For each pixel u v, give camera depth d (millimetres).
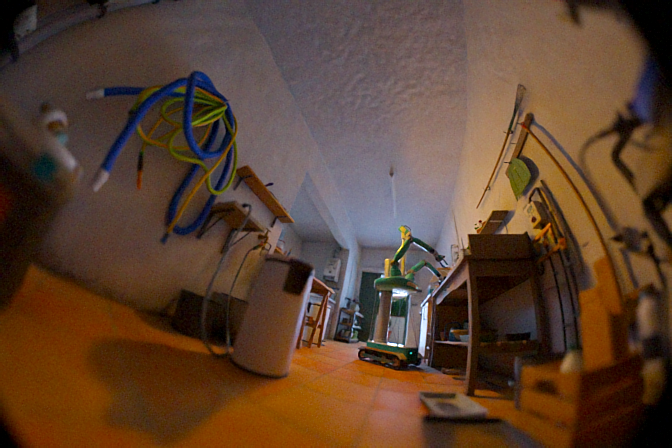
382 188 3254
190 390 304
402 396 629
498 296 1187
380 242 5045
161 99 717
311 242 5117
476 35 759
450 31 935
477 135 1496
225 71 1111
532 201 705
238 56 1186
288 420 335
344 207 4037
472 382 581
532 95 526
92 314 302
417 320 3918
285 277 834
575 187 365
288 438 256
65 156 226
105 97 404
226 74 1128
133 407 137
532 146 682
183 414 204
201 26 753
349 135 2465
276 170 1891
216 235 1234
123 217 631
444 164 2403
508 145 964
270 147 1776
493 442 165
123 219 631
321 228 4315
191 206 1039
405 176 2853
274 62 1662
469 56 1042
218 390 371
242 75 1287
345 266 4312
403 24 1045
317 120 2352
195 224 1019
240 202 1453
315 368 971
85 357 143
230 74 1164
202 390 332
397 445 256
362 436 302
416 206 3414
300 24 1234
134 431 93
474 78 1144
